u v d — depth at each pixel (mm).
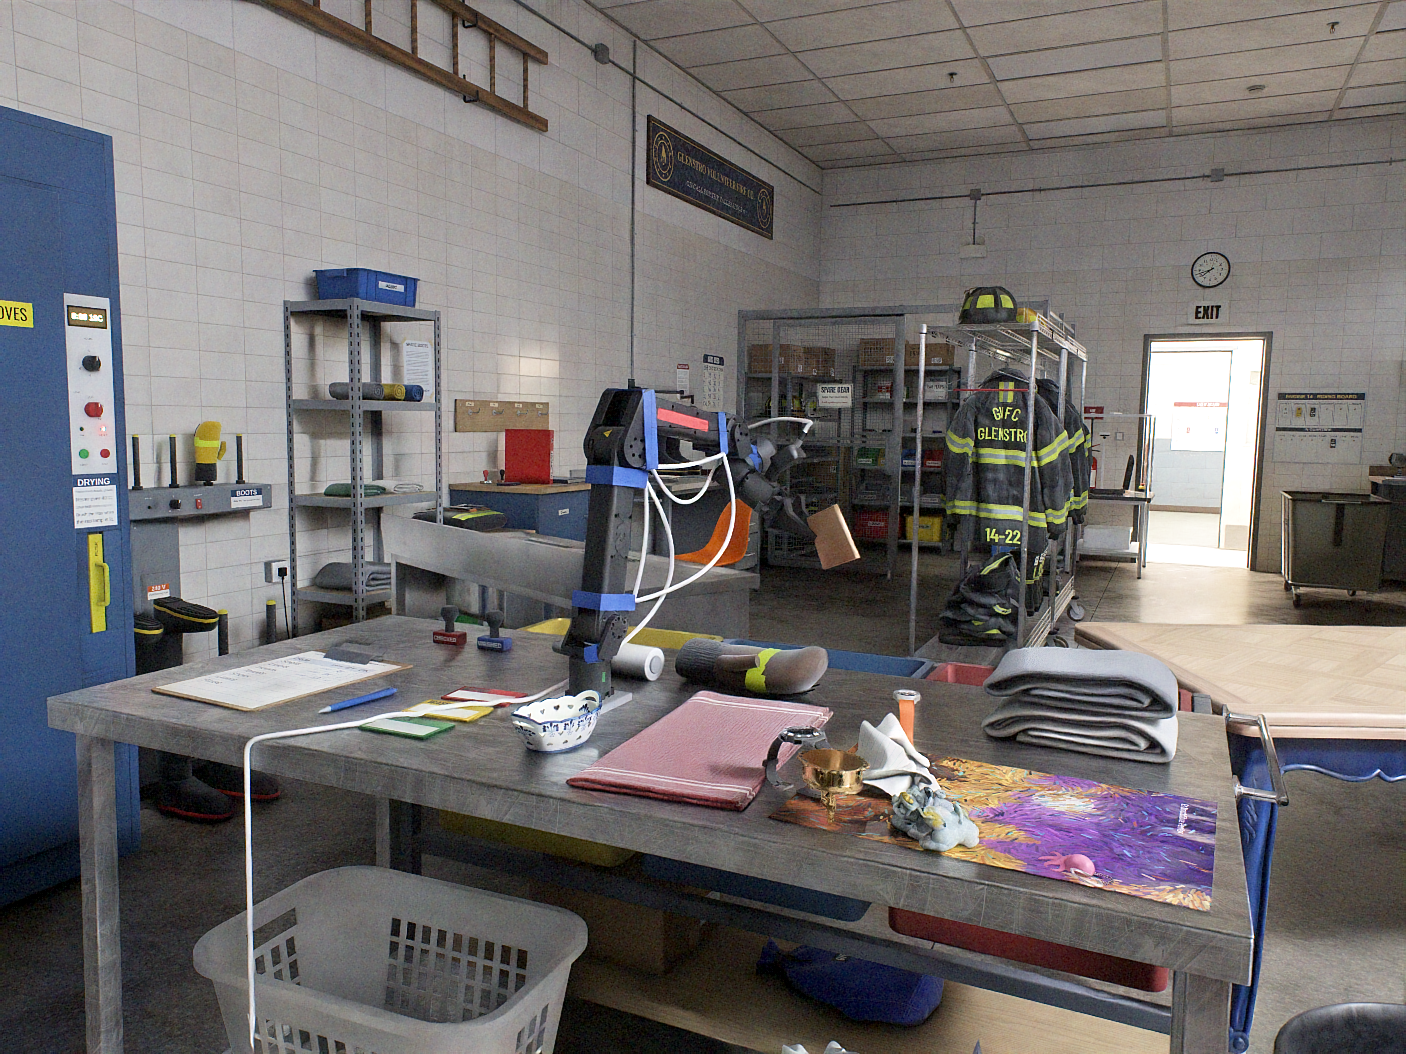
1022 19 6774
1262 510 9433
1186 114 8821
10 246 2595
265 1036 1605
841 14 6737
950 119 9026
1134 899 928
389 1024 1464
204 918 2714
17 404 2630
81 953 2539
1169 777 1249
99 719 1473
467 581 3689
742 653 1604
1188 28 6916
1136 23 6834
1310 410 9175
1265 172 9190
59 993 2367
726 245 8772
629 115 7165
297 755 1316
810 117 9020
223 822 3341
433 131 5352
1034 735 1357
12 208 2595
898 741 1220
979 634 5062
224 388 4281
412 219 5244
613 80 6946
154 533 3914
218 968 1595
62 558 2756
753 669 1565
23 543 2662
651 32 7097
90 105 3714
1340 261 9028
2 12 3436
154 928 2661
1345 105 8570
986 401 5527
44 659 2728
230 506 4096
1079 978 2487
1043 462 5395
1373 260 8929
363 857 3091
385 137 5041
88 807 1549
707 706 1483
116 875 1584
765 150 9429
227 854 3102
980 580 5110
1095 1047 2019
